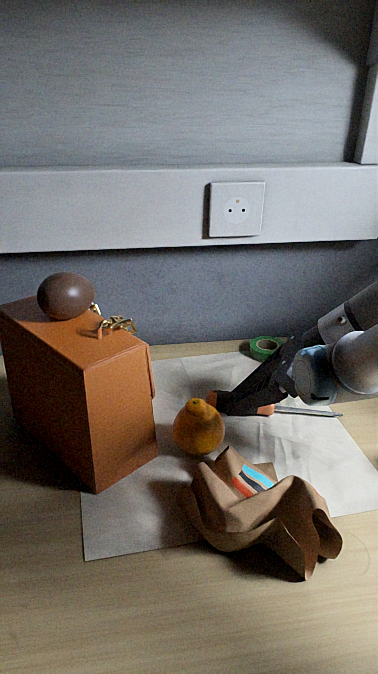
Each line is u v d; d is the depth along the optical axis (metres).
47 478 0.666
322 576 0.553
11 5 0.671
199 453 0.682
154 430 0.676
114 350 0.589
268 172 0.791
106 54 0.715
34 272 0.852
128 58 0.722
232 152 0.808
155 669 0.469
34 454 0.704
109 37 0.706
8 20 0.678
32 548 0.576
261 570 0.558
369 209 0.847
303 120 0.801
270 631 0.501
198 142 0.792
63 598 0.526
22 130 0.746
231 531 0.570
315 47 0.752
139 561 0.565
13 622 0.504
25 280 0.856
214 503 0.581
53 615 0.511
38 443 0.722
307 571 0.553
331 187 0.818
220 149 0.803
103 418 0.601
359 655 0.483
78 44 0.704
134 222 0.797
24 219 0.768
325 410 0.794
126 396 0.615
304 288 0.947
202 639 0.493
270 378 0.694
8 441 0.725
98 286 0.882
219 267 0.900
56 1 0.676
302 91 0.779
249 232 0.823
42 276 0.857
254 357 0.914
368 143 0.804
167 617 0.511
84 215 0.779
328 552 0.558
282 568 0.560
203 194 0.792
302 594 0.535
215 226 0.809
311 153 0.828
